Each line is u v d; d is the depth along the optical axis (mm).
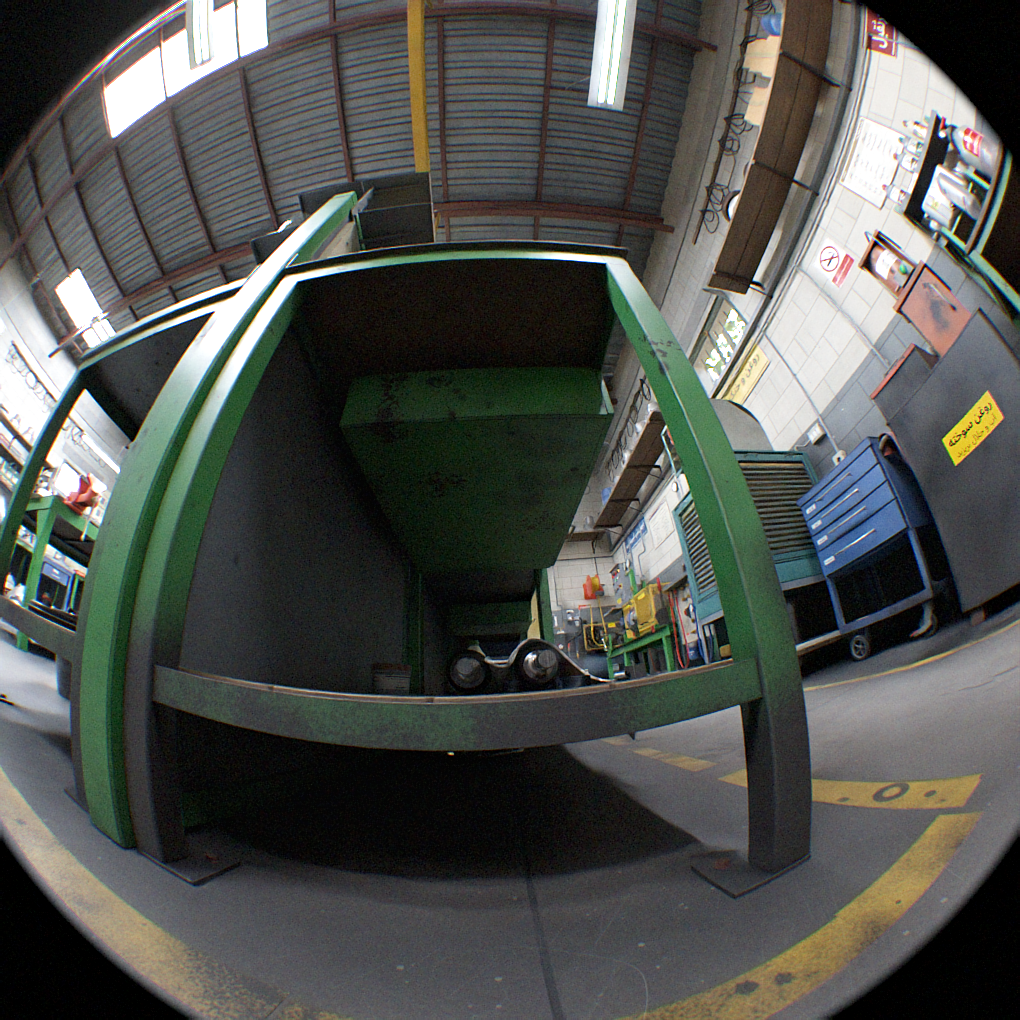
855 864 91
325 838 312
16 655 396
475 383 713
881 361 1225
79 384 451
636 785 540
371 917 158
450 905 195
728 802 343
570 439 746
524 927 159
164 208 2147
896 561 1228
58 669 420
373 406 678
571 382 724
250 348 409
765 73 742
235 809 288
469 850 328
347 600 887
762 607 259
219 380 378
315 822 359
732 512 304
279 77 1392
